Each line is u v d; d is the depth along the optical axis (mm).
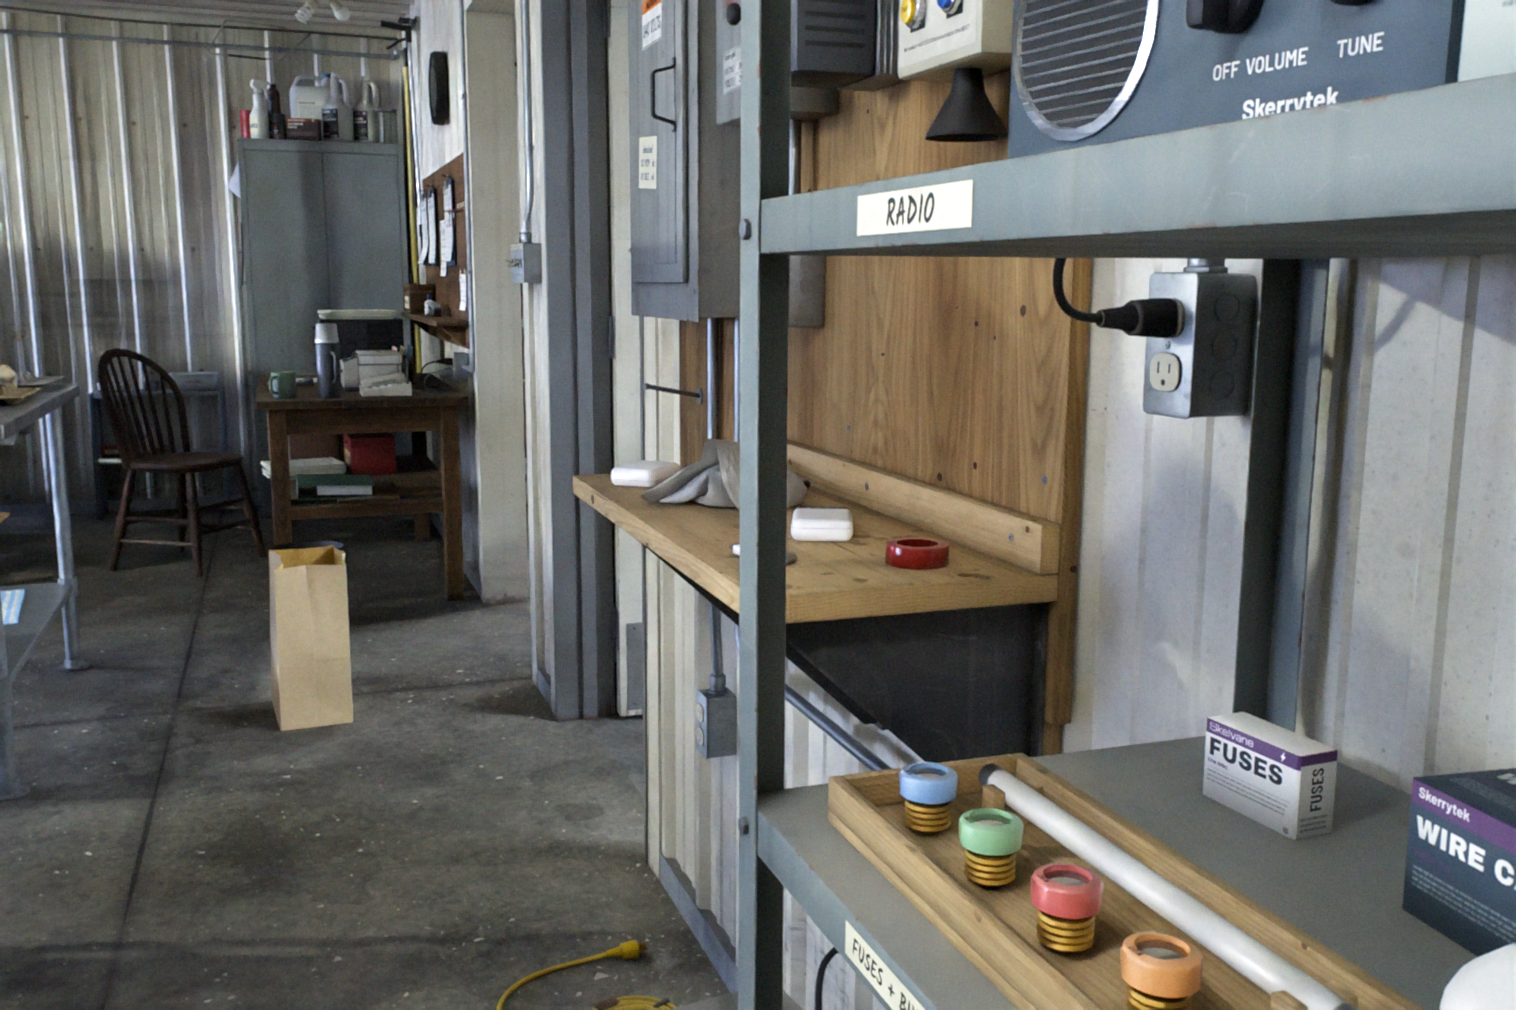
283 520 4697
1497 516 797
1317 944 589
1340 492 908
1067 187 458
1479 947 635
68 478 6722
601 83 3369
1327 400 920
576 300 3424
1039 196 474
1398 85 480
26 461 6653
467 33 4563
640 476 1660
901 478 1440
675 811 2590
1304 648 953
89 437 6728
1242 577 932
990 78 1250
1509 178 296
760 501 804
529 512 3866
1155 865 689
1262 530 931
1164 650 1105
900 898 690
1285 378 917
